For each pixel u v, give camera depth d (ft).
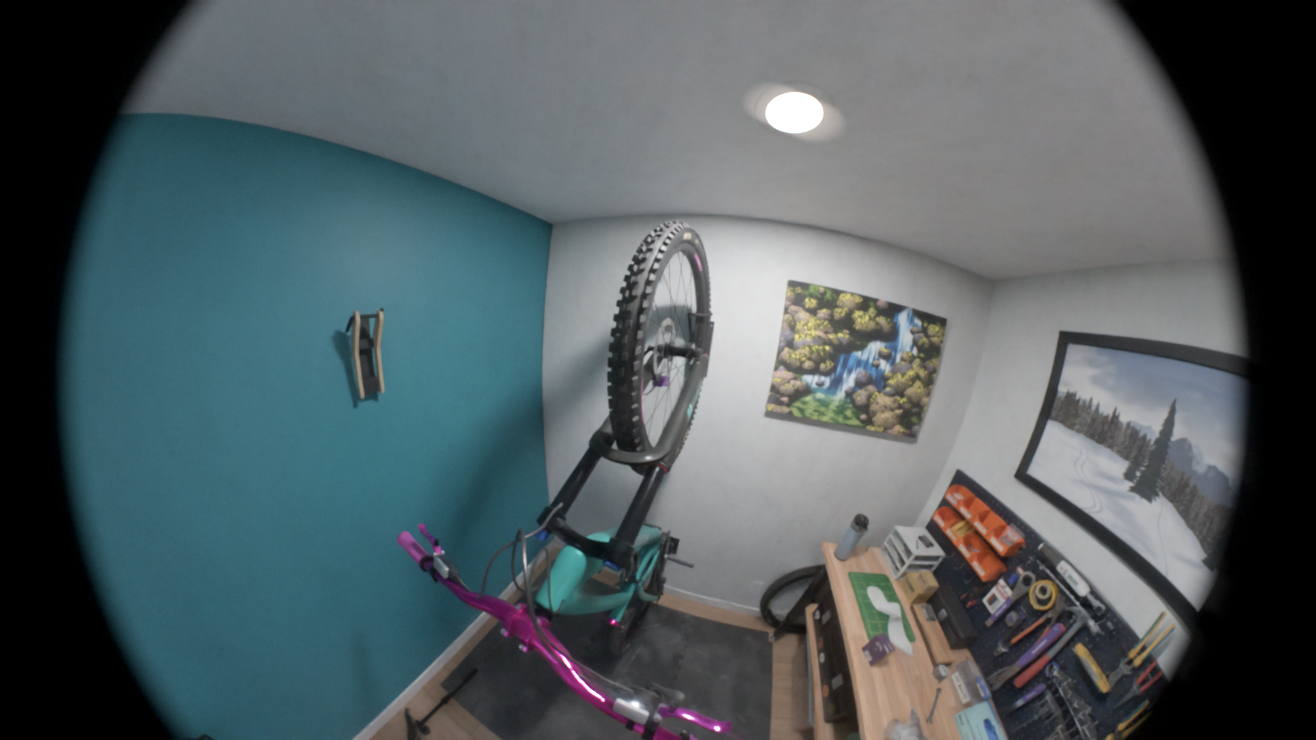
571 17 0.577
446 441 2.976
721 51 0.772
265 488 0.770
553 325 4.564
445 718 1.489
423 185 1.879
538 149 1.845
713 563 4.509
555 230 4.165
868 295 2.792
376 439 1.985
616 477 4.789
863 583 2.384
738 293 3.430
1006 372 1.720
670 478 4.396
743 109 1.210
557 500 1.398
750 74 0.894
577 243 4.075
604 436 1.742
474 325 3.193
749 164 1.886
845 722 1.301
